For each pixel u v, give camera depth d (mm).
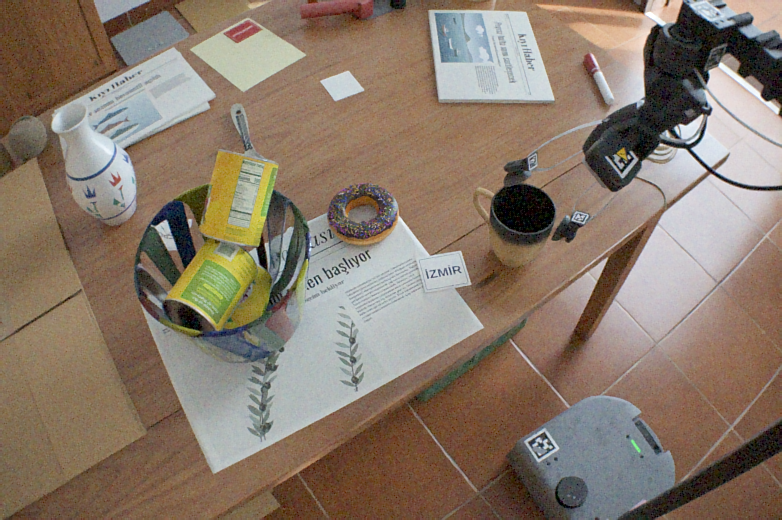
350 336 804
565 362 1574
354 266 864
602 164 592
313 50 1143
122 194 856
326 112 1041
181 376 774
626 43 2352
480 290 838
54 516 659
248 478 698
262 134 1016
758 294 1664
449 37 1145
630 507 1198
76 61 2086
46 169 997
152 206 937
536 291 835
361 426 740
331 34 1172
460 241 884
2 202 943
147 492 685
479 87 1058
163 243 743
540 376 1555
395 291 840
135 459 709
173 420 740
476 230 894
